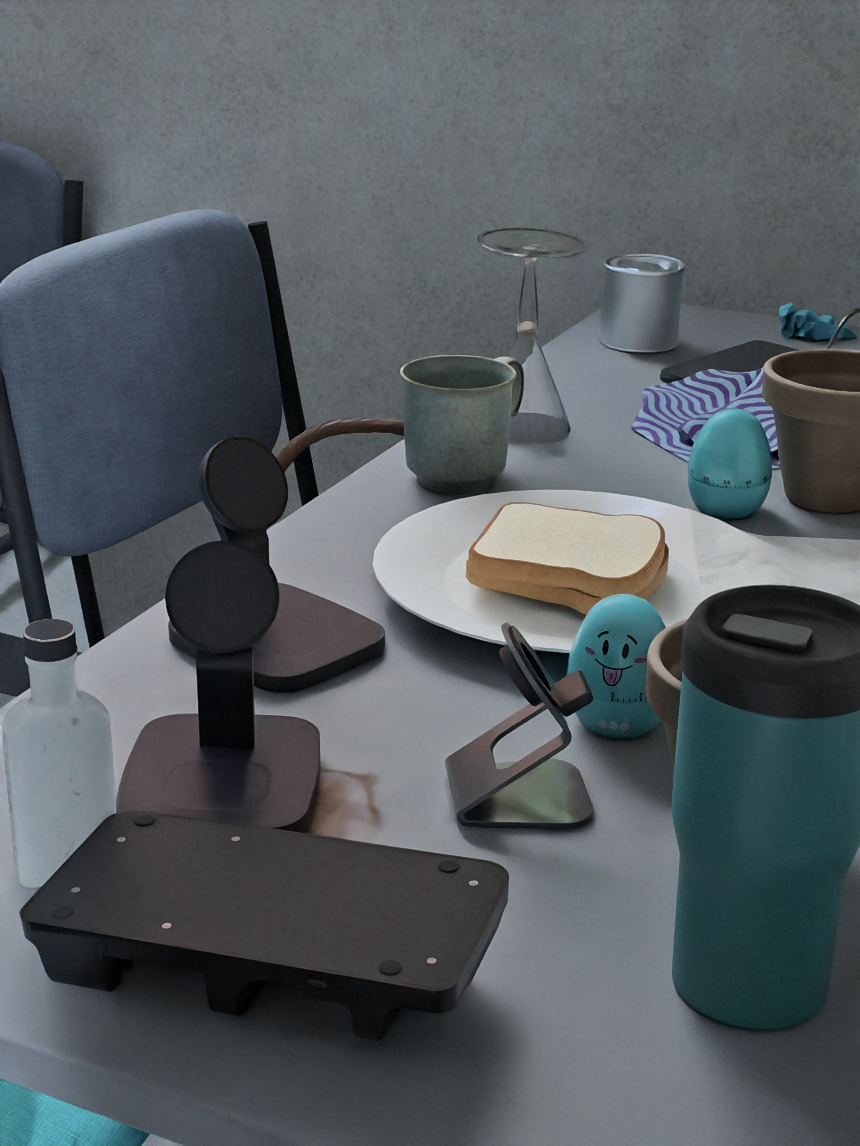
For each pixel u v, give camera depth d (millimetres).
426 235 2011
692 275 1891
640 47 1826
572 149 1898
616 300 1631
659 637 858
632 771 937
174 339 1741
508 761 945
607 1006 755
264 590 897
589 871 849
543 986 767
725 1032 741
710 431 1246
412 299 2049
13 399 1579
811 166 1794
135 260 1692
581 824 885
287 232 2090
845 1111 698
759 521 1264
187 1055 722
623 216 1900
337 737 966
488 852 863
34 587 1608
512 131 1920
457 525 1210
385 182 2010
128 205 2175
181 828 813
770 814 691
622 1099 702
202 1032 735
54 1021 741
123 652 1057
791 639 696
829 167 1787
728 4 1772
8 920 806
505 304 2000
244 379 1847
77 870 783
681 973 756
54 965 755
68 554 1660
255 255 1859
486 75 1910
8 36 2161
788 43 1760
